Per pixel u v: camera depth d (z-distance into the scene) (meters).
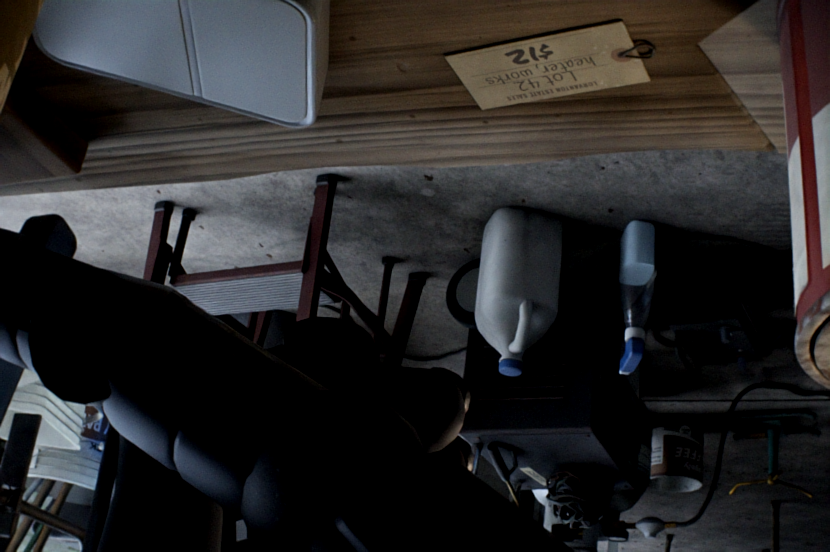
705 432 2.878
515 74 0.395
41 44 0.402
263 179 1.927
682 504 3.586
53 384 0.104
